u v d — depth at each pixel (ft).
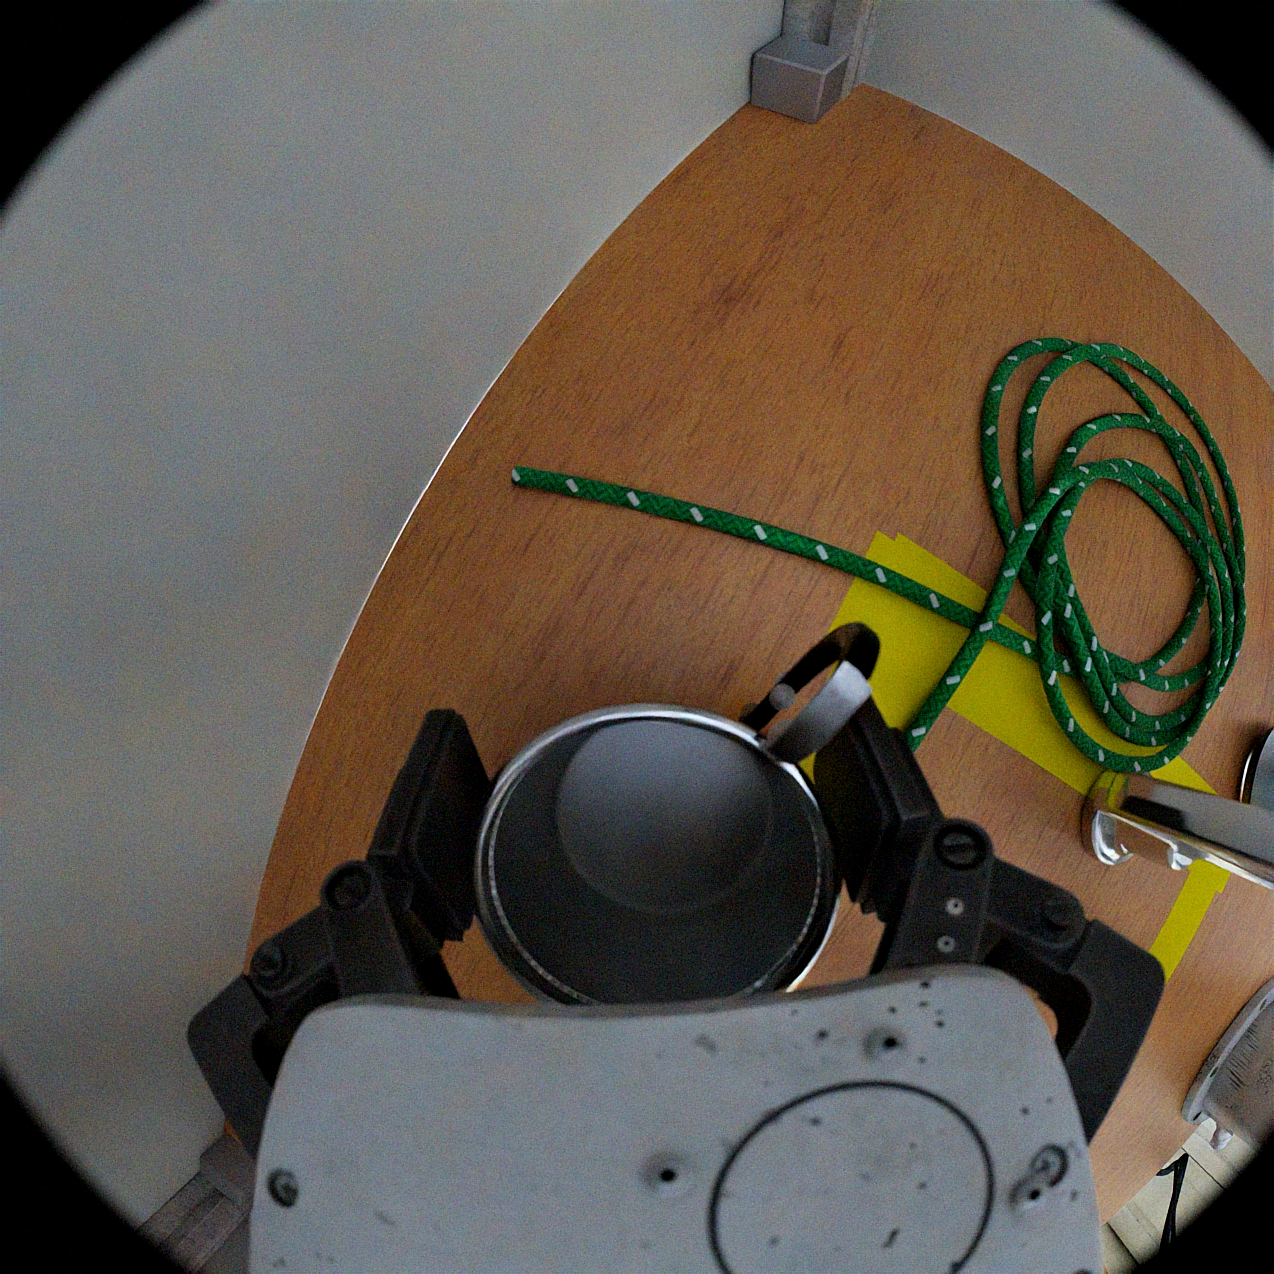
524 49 0.234
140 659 0.271
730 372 0.544
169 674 0.306
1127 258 0.520
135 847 0.303
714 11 0.329
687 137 0.527
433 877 0.276
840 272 0.543
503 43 0.216
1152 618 0.501
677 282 0.553
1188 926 0.467
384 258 0.305
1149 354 0.513
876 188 0.547
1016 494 0.520
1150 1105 0.438
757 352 0.543
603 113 0.372
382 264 0.308
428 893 0.278
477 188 0.331
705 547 0.536
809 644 0.526
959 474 0.525
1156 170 0.346
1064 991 0.182
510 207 0.382
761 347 0.543
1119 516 0.509
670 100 0.432
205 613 0.326
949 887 0.215
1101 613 0.507
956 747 0.512
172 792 0.344
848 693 0.262
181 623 0.303
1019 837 0.502
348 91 0.164
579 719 0.326
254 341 0.249
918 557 0.523
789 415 0.538
